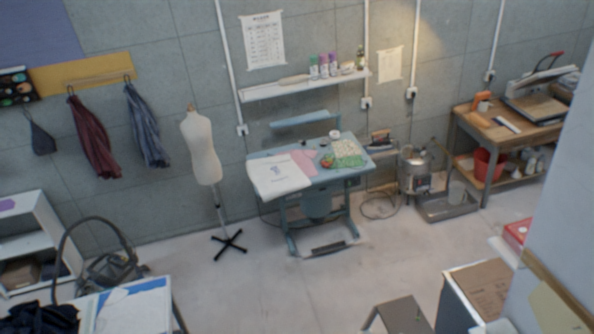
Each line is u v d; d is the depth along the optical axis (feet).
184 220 13.273
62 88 10.048
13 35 9.146
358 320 10.521
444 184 14.310
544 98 12.506
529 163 13.197
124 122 10.938
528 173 13.383
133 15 9.554
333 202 14.136
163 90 10.720
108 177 11.434
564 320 4.524
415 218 13.160
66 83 9.972
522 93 12.951
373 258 12.052
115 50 9.880
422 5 11.211
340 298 11.088
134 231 13.017
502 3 11.735
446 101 13.252
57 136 10.694
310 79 11.304
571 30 12.929
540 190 13.611
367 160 11.137
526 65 13.254
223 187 12.933
